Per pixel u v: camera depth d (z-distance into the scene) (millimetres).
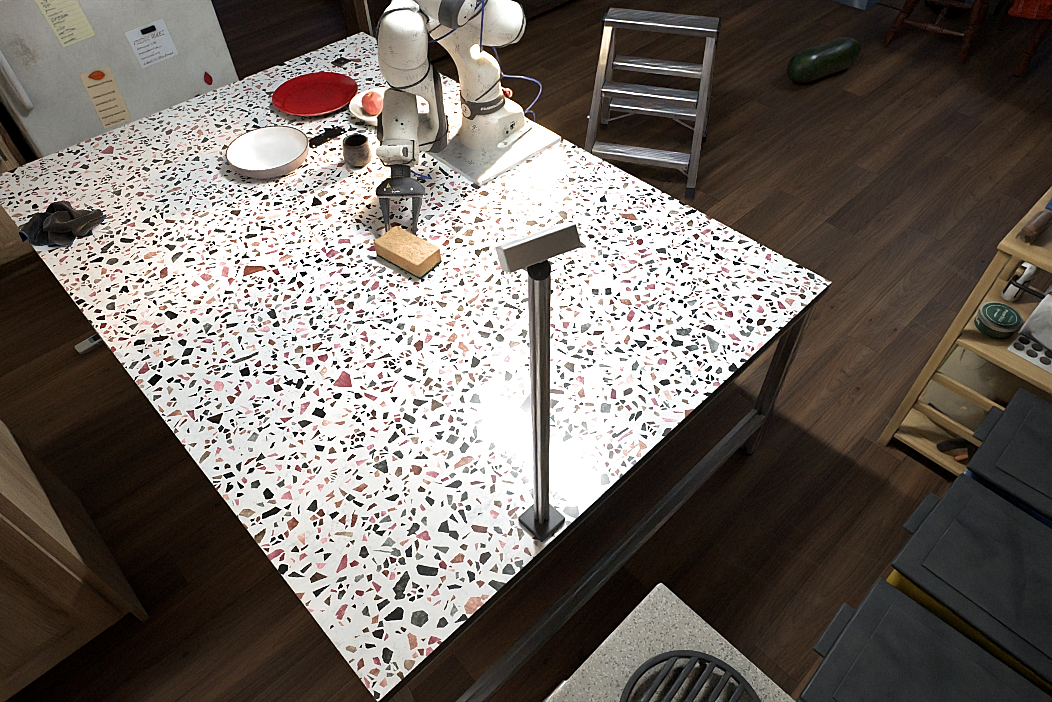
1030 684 1222
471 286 1640
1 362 2467
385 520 1243
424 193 1702
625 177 1915
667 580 1892
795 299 1589
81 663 1780
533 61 3865
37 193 1923
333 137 2077
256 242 1764
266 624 1836
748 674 869
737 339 1512
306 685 1734
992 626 1289
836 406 2265
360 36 2522
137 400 2341
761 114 3451
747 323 1543
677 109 3194
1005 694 1209
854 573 1894
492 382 1447
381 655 1090
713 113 3467
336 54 2433
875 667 1242
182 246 1759
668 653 870
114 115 2495
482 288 1635
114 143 2083
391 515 1250
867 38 3964
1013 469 1503
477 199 1863
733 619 1819
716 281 1634
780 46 3922
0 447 1586
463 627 1133
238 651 1791
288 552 1207
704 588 1875
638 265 1677
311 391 1441
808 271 1650
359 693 1719
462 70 1842
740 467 2121
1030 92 3537
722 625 1810
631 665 879
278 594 1889
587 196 1862
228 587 1905
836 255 2750
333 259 1714
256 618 1847
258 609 1863
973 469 1512
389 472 1309
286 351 1516
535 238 745
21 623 1512
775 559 1925
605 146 3005
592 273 1661
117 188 1931
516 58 3892
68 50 2292
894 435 2108
